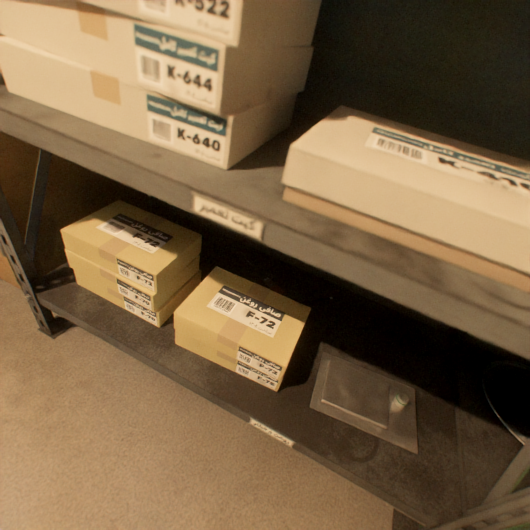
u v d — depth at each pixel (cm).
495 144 57.1
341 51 59.0
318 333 73.3
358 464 53.1
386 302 85.7
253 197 33.6
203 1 28.0
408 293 29.2
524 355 27.8
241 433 67.5
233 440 66.1
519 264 28.3
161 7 29.6
